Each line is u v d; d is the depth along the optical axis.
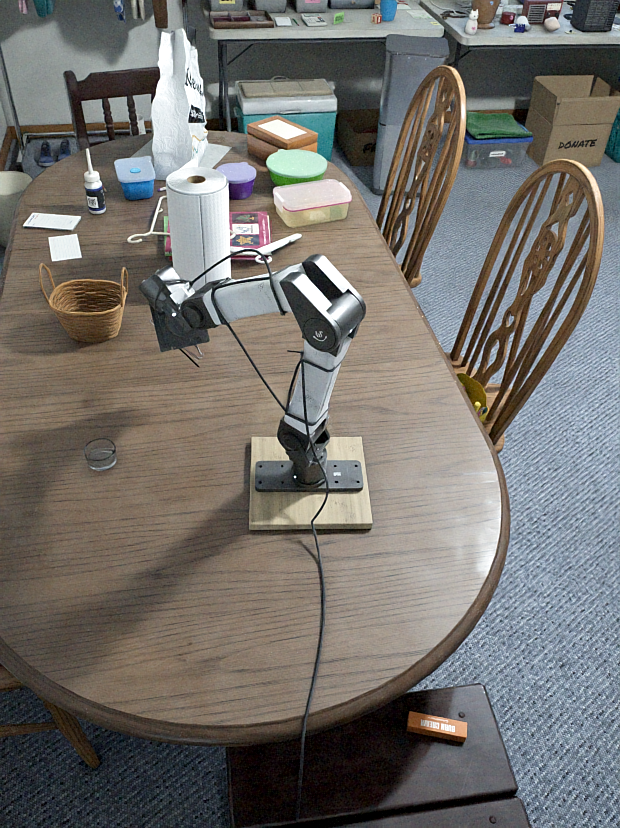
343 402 1.529
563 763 1.732
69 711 1.038
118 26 3.954
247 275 1.876
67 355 1.605
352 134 4.075
